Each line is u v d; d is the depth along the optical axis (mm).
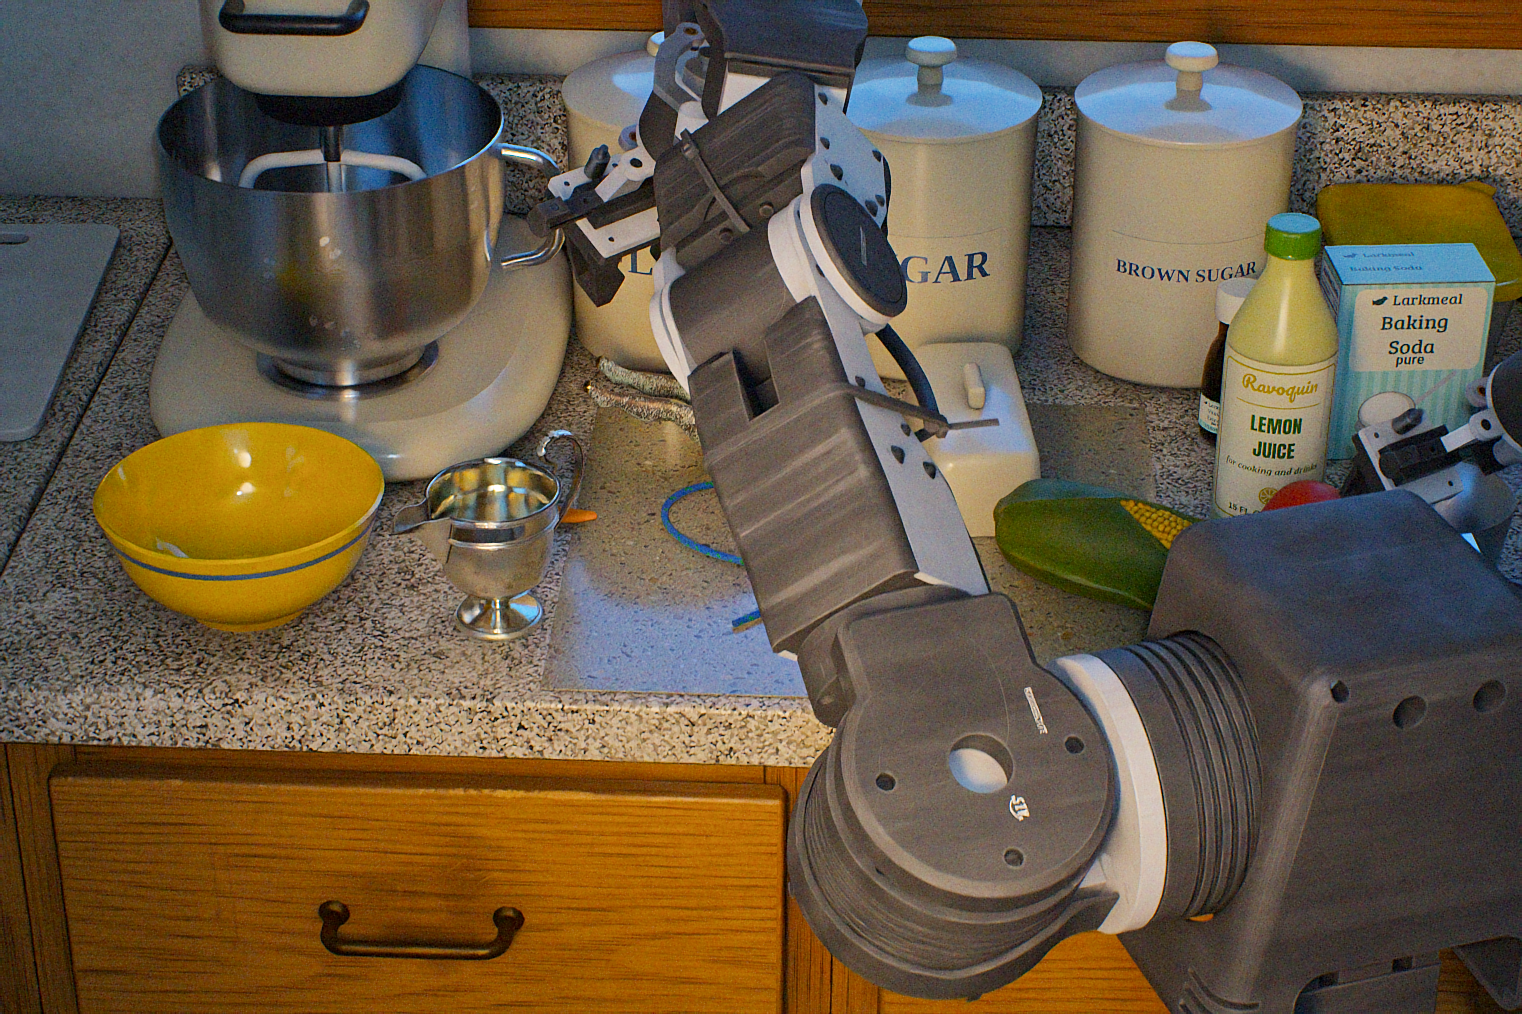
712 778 1635
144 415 1855
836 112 1195
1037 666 1039
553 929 1665
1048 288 2018
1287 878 1034
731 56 1198
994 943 1026
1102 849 1057
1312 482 1661
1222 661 1053
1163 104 1833
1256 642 1036
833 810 1019
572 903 1656
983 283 1867
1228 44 2047
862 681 1024
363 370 1795
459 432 1774
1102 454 1815
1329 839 1031
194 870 1657
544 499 1637
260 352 1840
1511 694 1026
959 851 997
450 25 1882
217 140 1834
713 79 1236
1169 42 2037
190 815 1639
